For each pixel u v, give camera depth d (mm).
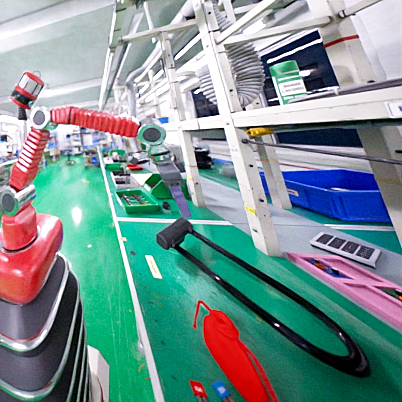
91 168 4825
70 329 448
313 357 245
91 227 1735
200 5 557
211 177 1101
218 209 689
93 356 632
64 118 491
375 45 1487
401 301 296
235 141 488
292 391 217
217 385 226
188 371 244
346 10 436
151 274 413
